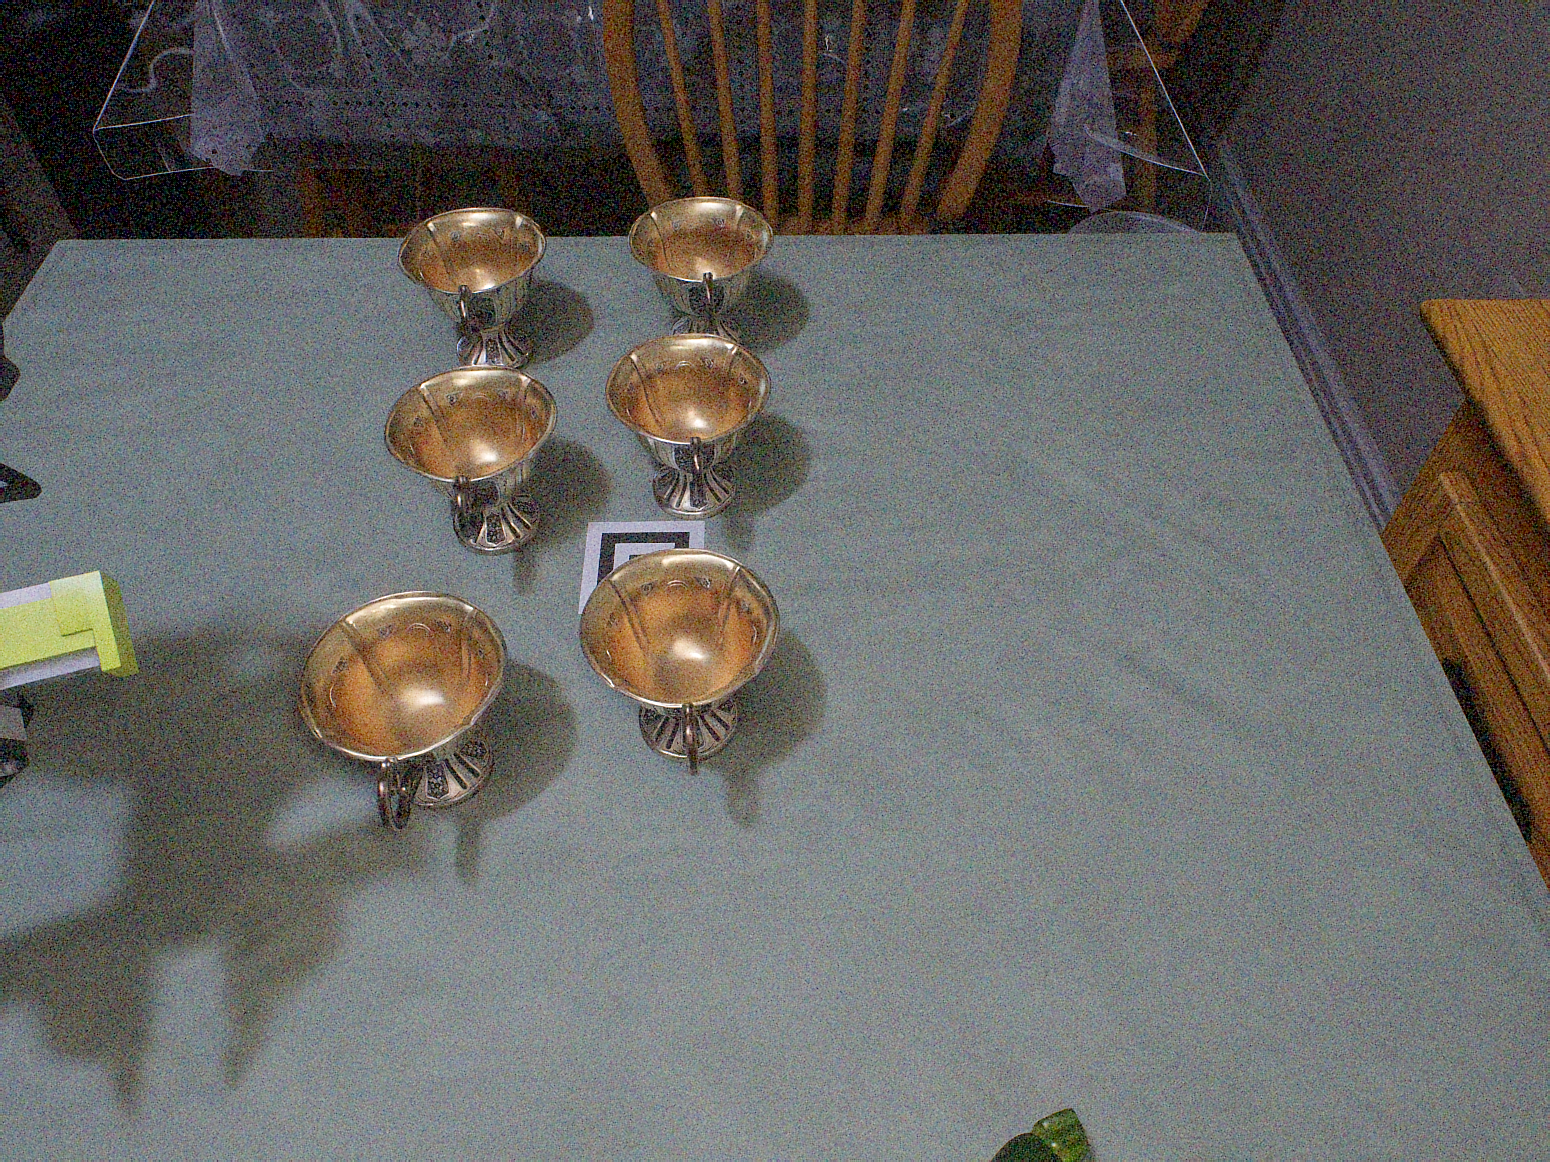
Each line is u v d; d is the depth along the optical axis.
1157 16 1.863
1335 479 0.727
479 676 0.560
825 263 0.873
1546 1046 0.503
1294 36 1.985
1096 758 0.596
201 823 0.571
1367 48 1.745
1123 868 0.557
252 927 0.537
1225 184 2.257
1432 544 0.799
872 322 0.827
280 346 0.808
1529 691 0.691
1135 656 0.638
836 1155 0.475
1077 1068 0.497
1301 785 0.586
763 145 1.345
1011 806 0.578
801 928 0.537
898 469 0.731
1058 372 0.793
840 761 0.594
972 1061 0.499
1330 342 1.860
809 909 0.543
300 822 0.571
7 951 0.529
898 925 0.538
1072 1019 0.510
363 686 0.557
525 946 0.531
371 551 0.686
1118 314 0.834
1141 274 0.865
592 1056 0.500
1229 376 0.790
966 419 0.762
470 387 0.665
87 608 0.363
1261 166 2.117
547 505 0.711
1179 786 0.586
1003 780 0.588
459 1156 0.474
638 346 0.675
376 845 0.563
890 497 0.716
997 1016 0.511
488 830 0.569
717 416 0.699
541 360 0.799
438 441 0.668
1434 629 0.792
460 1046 0.502
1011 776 0.589
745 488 0.720
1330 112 1.859
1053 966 0.526
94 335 0.816
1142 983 0.521
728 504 0.708
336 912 0.541
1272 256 2.052
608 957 0.528
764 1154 0.475
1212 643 0.644
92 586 0.364
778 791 0.583
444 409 0.664
